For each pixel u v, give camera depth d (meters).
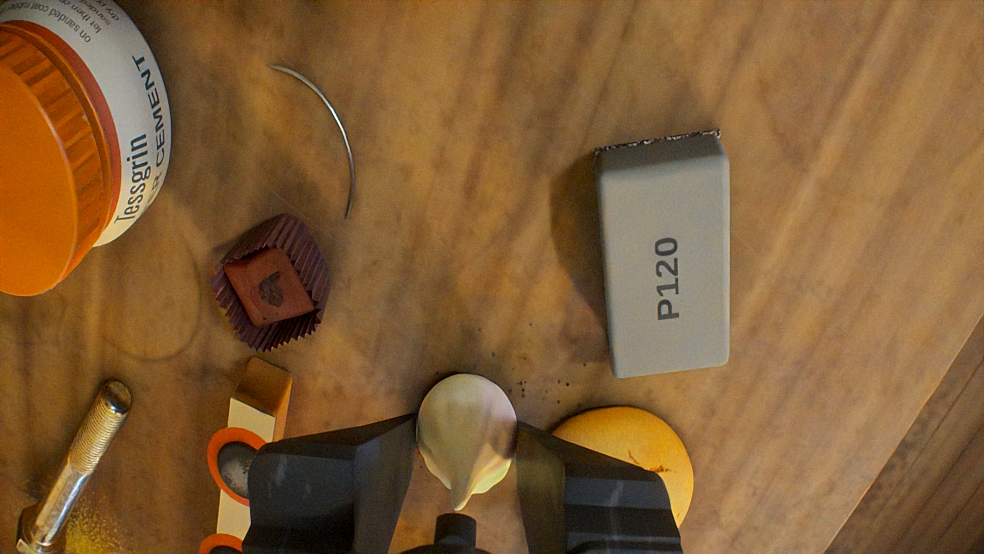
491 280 0.236
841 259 0.219
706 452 0.256
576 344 0.243
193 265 0.247
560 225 0.226
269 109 0.220
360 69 0.212
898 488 1.345
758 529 0.269
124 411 0.267
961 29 0.186
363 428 0.208
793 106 0.201
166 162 0.223
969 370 1.218
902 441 1.298
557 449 0.197
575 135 0.213
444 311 0.243
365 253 0.237
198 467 0.288
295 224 0.231
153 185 0.219
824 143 0.205
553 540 0.188
